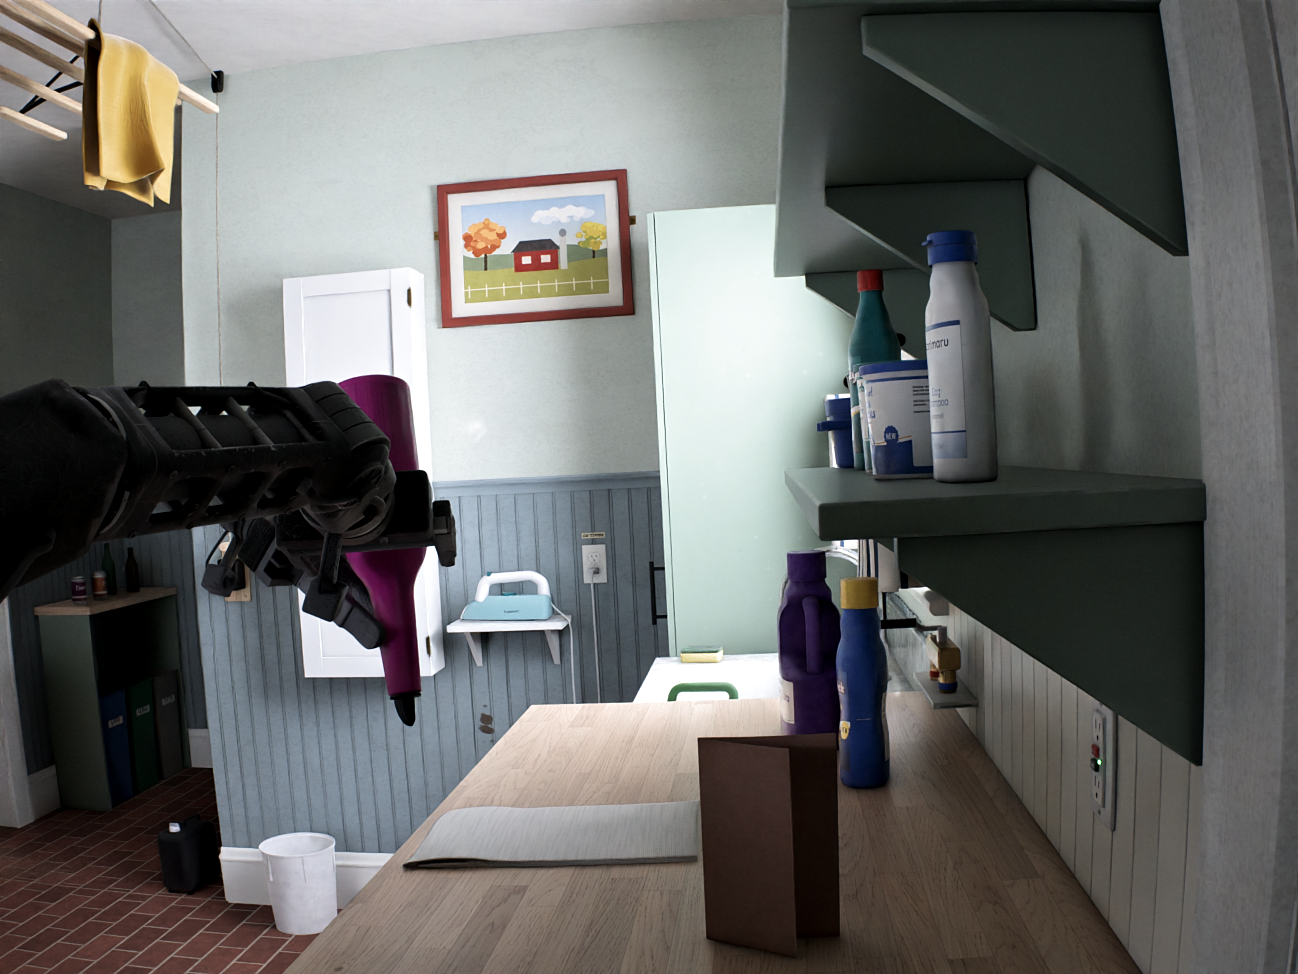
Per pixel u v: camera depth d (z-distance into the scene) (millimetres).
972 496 736
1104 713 999
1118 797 969
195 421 613
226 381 3716
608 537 3600
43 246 4992
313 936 3469
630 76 3558
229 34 3332
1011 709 1447
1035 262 1259
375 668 3526
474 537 3641
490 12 3373
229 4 3098
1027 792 1351
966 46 745
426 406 3611
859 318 1584
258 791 3742
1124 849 946
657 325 3143
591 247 3580
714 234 3120
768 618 3133
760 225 3107
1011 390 1433
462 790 1602
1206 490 718
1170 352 840
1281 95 600
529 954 1034
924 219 1277
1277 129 607
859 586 1529
